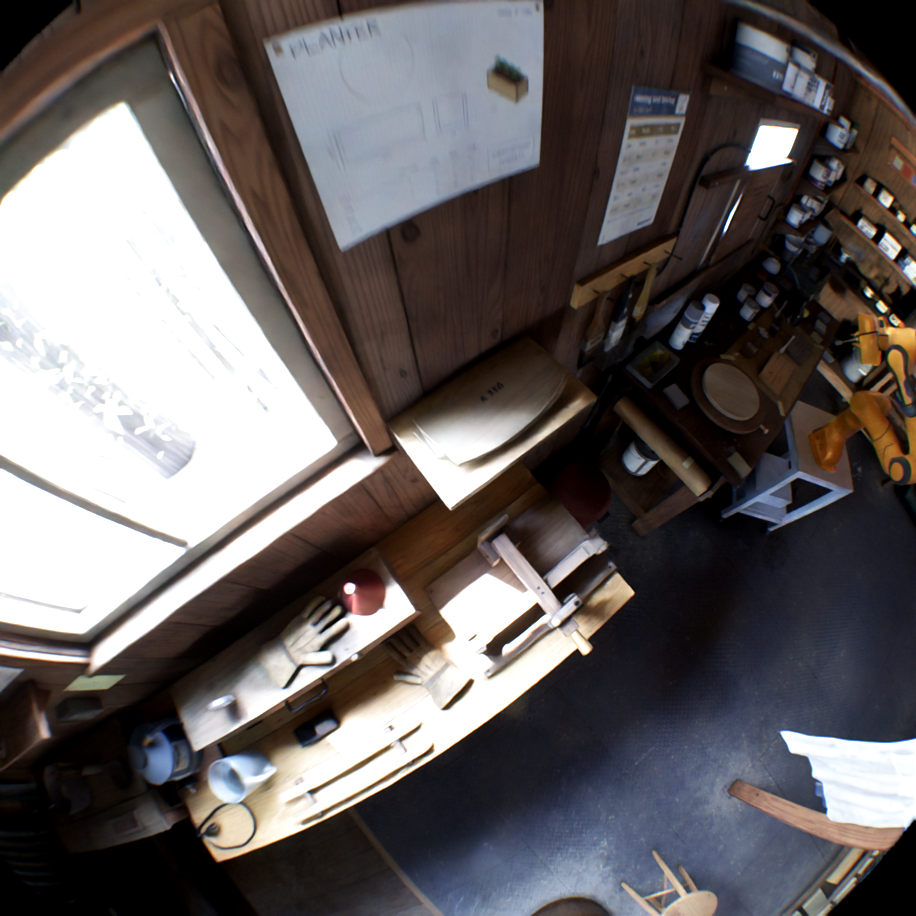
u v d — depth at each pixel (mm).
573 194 463
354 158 270
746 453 1056
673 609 1624
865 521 1607
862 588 1436
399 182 315
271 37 148
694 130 460
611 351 970
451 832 1275
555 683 1550
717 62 322
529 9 200
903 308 1215
